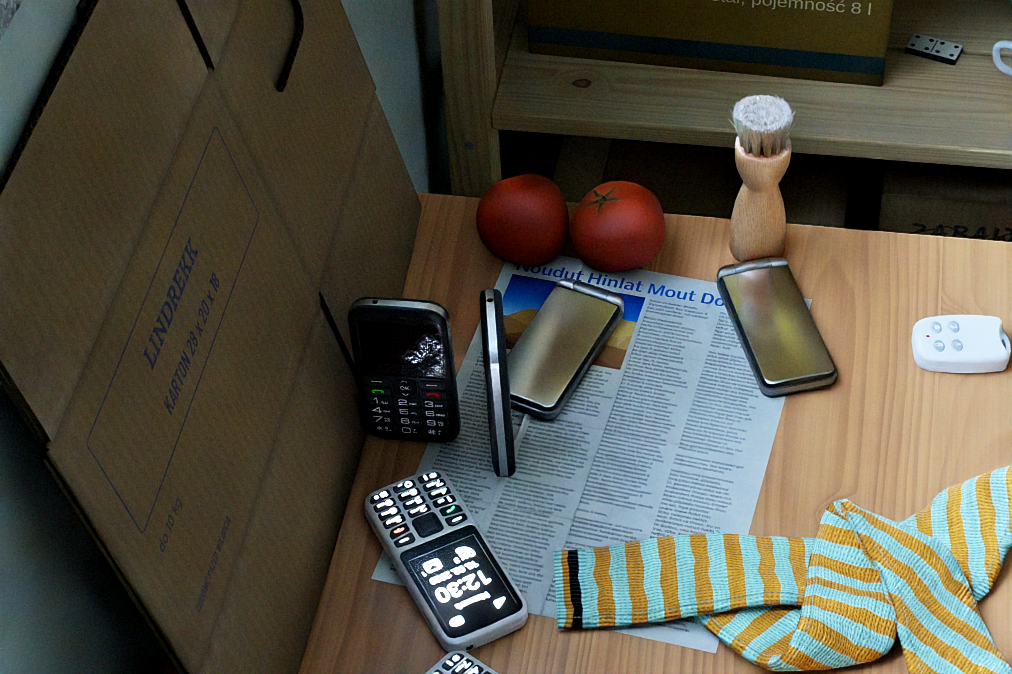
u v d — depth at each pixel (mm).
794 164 2041
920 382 1332
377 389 1278
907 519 1247
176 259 1084
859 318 1374
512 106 1899
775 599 1194
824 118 1871
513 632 1207
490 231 1392
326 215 1284
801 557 1225
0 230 924
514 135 2492
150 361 1048
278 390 1192
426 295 1404
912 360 1346
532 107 1897
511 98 1907
